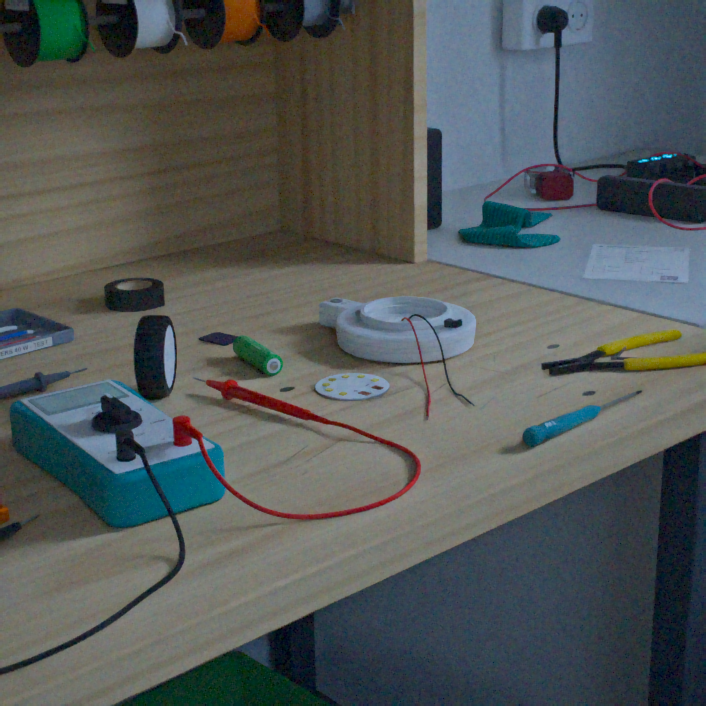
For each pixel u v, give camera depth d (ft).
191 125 4.725
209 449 2.709
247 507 2.712
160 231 4.740
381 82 4.492
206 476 2.695
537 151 6.161
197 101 4.719
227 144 4.853
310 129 4.836
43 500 2.766
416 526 2.627
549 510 4.488
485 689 4.967
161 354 3.228
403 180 4.522
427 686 5.235
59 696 2.119
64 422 2.862
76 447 2.740
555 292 4.198
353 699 5.651
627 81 6.503
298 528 2.613
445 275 4.425
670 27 6.640
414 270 4.496
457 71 5.676
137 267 4.615
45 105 4.316
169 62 4.601
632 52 6.476
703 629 3.881
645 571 4.224
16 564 2.492
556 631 4.601
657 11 6.536
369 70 4.523
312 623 5.517
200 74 4.700
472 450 2.975
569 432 3.065
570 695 4.623
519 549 4.646
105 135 4.495
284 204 5.059
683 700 3.905
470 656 4.989
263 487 2.805
